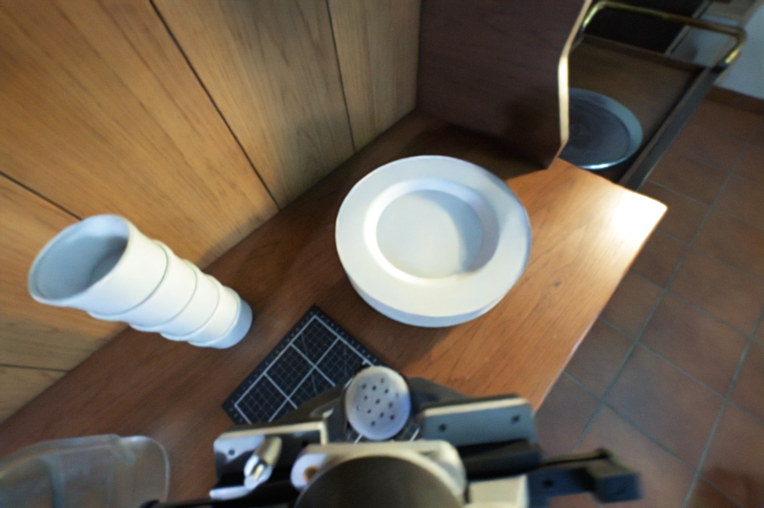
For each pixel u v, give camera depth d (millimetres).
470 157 519
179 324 287
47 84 225
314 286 418
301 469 86
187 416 347
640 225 418
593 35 1000
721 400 1051
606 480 88
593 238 415
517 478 92
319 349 370
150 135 294
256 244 466
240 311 366
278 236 470
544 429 1057
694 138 1689
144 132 289
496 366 343
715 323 1182
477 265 350
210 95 313
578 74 869
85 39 225
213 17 274
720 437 999
